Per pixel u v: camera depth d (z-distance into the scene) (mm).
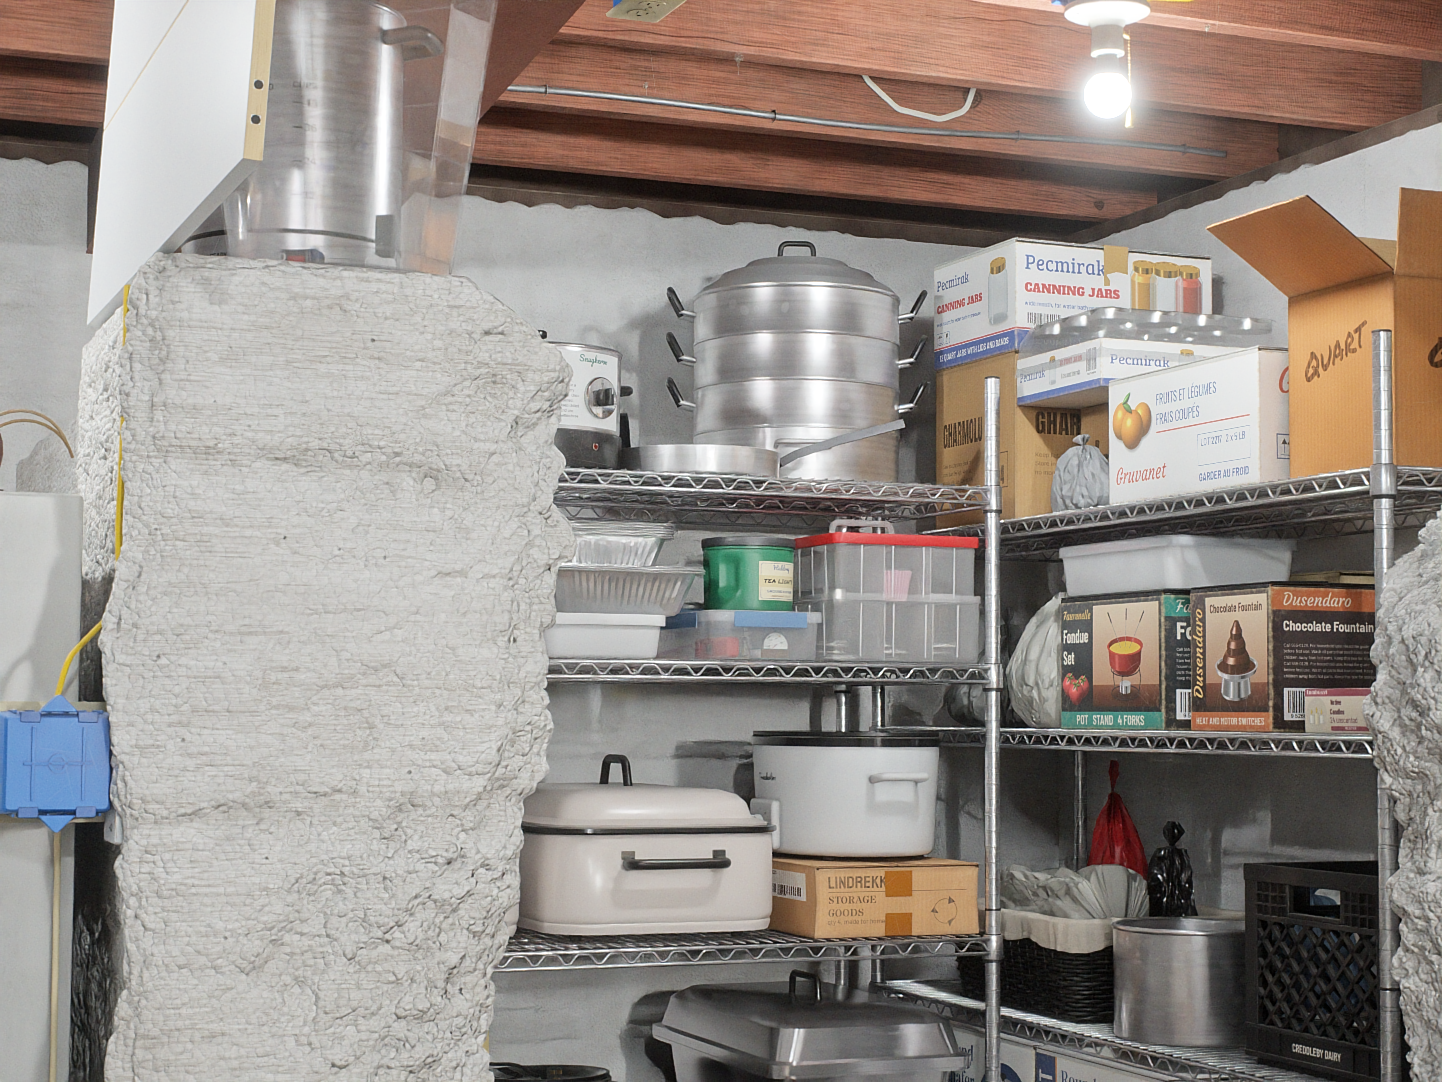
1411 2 3537
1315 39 3486
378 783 2327
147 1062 2228
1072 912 3912
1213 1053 3528
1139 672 3652
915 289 4781
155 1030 2231
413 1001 2329
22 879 2364
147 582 2253
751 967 4559
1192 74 3869
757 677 3778
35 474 3808
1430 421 3192
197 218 2160
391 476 2361
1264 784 4184
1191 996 3587
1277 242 3284
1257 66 3917
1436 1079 2757
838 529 4487
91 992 2547
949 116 4155
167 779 2247
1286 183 4183
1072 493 3878
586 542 3780
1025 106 4219
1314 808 4050
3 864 2358
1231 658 3437
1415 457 3179
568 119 4332
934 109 4151
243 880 2271
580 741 4461
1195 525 3899
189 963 2245
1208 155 4355
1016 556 4829
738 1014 3972
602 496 4126
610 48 3934
